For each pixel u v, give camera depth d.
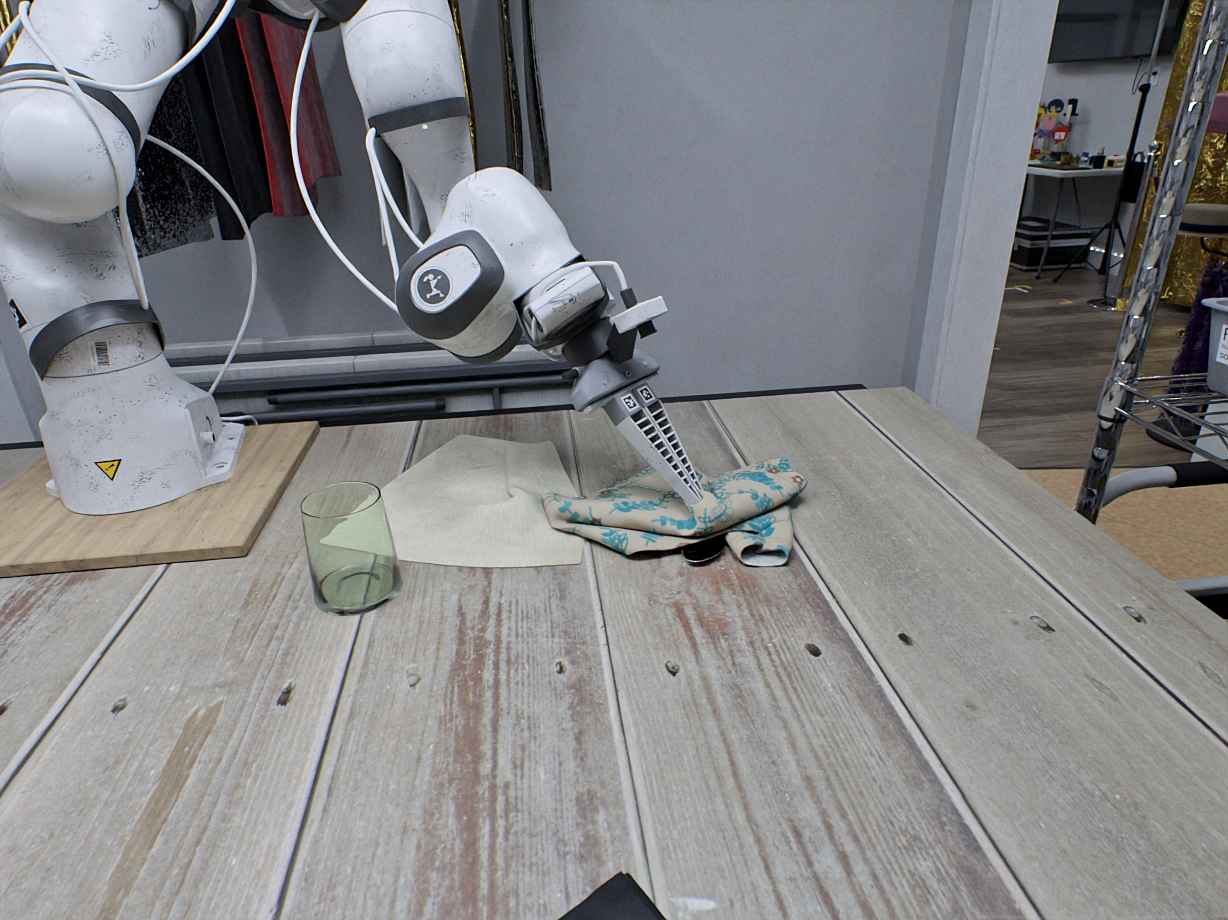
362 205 1.868
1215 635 0.577
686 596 0.640
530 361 1.691
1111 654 0.561
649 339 2.109
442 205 0.825
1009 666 0.552
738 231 2.016
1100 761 0.472
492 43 1.759
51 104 0.599
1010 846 0.421
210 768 0.487
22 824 0.452
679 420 0.987
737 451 0.897
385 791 0.467
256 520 0.749
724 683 0.544
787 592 0.641
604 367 0.714
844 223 2.044
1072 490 1.883
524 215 0.709
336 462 0.900
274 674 0.566
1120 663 0.552
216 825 0.448
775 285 2.091
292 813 0.454
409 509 0.788
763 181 1.970
